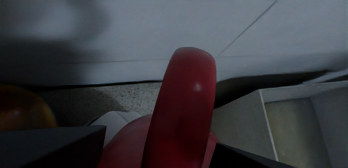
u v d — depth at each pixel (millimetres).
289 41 258
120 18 160
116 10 150
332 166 503
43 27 156
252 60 305
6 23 145
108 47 200
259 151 359
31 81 249
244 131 395
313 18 210
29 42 171
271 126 486
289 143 487
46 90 272
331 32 252
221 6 166
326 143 514
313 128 516
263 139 347
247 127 385
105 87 292
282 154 475
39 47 181
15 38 163
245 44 245
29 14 140
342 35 267
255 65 331
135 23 169
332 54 340
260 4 172
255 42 244
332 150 501
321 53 326
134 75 286
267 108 494
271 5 176
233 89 481
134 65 253
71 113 273
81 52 201
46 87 277
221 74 349
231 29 205
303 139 500
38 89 279
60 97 274
